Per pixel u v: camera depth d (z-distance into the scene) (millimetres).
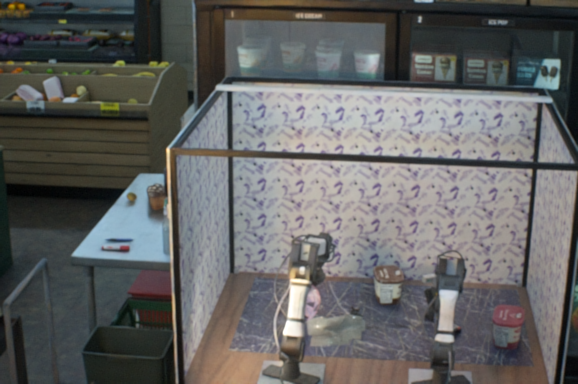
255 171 4241
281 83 4086
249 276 4355
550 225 3664
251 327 3891
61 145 7655
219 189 4053
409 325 3914
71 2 10408
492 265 4262
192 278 3586
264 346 3743
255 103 4145
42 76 7862
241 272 4395
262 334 3836
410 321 3948
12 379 3695
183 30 10673
